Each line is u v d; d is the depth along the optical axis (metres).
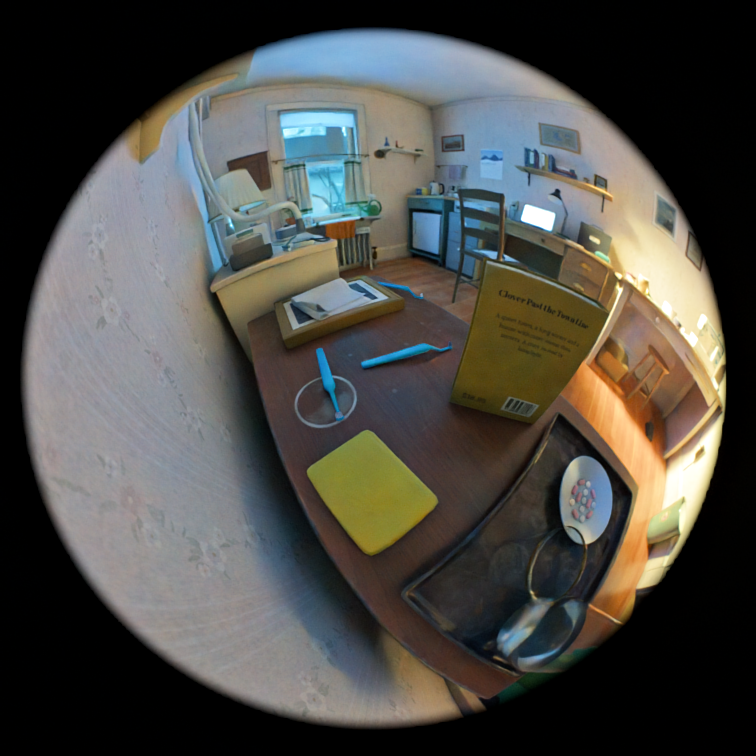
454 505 0.193
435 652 0.062
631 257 0.459
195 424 0.201
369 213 1.643
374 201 1.648
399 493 0.196
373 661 0.086
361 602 0.277
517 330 0.172
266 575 0.140
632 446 0.482
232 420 0.345
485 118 0.600
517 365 0.199
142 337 0.126
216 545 0.110
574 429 0.208
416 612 0.099
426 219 1.834
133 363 0.105
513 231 1.087
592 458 0.165
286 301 0.501
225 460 0.239
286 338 0.378
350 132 1.024
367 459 0.226
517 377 0.210
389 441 0.257
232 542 0.136
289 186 1.195
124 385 0.086
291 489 0.480
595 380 0.867
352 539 0.176
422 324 0.426
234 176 0.387
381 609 0.115
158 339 0.163
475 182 1.390
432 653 0.062
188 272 0.307
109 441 0.051
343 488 0.203
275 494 0.353
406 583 0.136
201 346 0.317
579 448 0.197
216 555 0.100
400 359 0.356
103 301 0.056
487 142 0.869
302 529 0.357
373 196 1.612
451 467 0.225
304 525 0.386
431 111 0.878
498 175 1.112
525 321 0.161
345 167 1.293
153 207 0.112
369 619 0.222
